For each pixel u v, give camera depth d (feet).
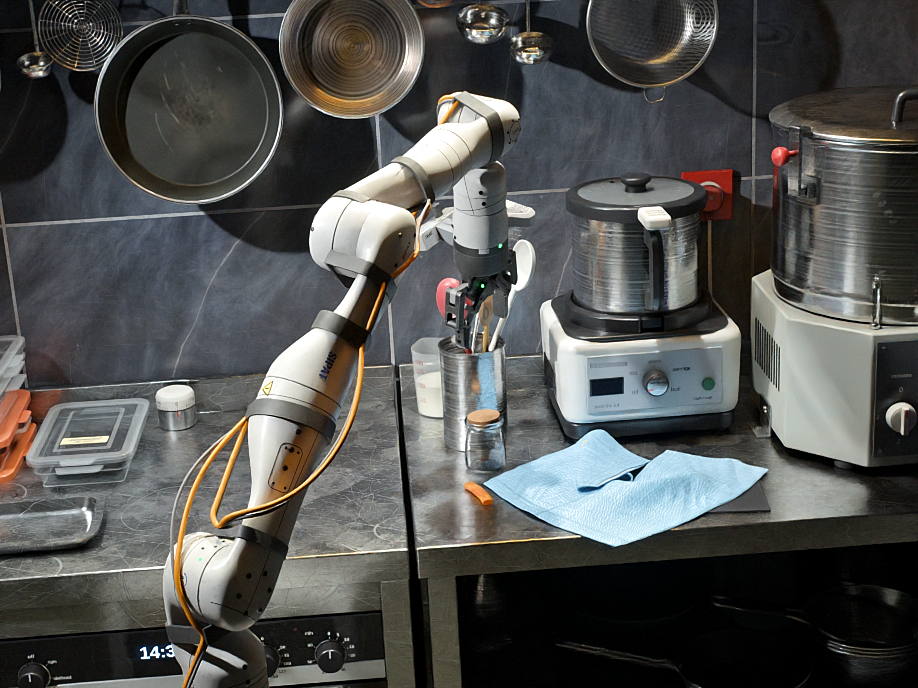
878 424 7.415
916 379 7.356
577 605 8.643
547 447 8.039
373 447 8.152
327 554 7.016
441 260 8.625
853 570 8.378
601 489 7.366
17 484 7.927
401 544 7.074
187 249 8.512
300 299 8.642
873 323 7.326
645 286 7.850
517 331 8.783
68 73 8.177
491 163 6.750
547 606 8.539
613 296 7.903
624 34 8.138
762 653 8.047
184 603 5.585
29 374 8.675
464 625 8.606
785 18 8.332
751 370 8.344
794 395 7.647
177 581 5.590
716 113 8.468
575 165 8.507
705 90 8.425
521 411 8.525
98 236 8.457
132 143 8.044
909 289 7.277
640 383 7.913
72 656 7.092
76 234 8.446
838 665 7.753
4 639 7.093
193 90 8.018
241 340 8.693
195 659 5.593
